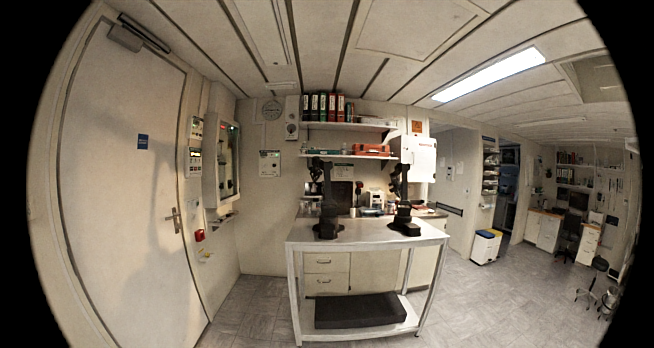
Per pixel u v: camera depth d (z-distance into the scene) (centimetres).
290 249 96.5
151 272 65.5
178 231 97.9
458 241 264.1
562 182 172.9
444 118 202.8
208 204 134.1
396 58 102.3
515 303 111.4
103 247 34.8
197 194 125.8
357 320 115.0
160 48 52.5
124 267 45.9
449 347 92.6
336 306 130.7
